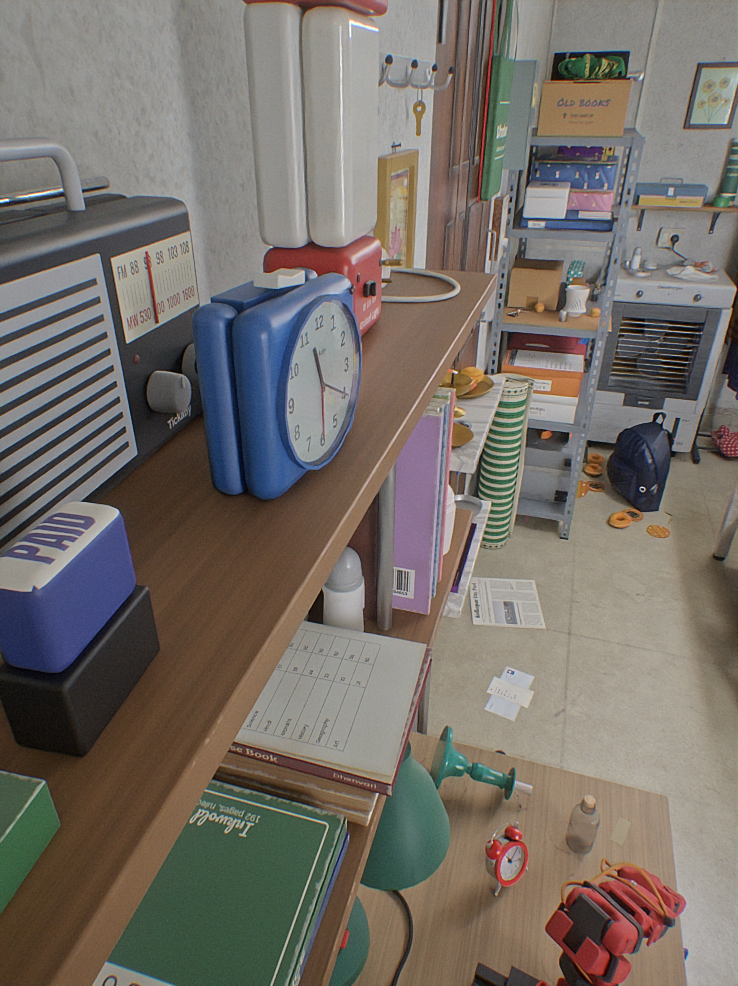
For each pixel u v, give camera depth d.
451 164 1.496
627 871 0.827
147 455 0.363
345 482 0.349
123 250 0.318
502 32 1.854
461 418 1.202
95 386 0.308
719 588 2.733
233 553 0.294
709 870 1.739
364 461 0.369
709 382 3.412
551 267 2.802
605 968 0.661
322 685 0.593
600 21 3.247
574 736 2.094
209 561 0.289
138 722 0.214
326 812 0.502
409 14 1.041
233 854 0.474
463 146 1.505
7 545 0.266
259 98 0.453
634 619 2.566
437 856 0.689
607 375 3.542
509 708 2.186
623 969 0.686
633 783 1.953
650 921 0.741
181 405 0.358
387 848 0.661
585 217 2.475
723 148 3.341
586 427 2.750
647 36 3.222
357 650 0.630
